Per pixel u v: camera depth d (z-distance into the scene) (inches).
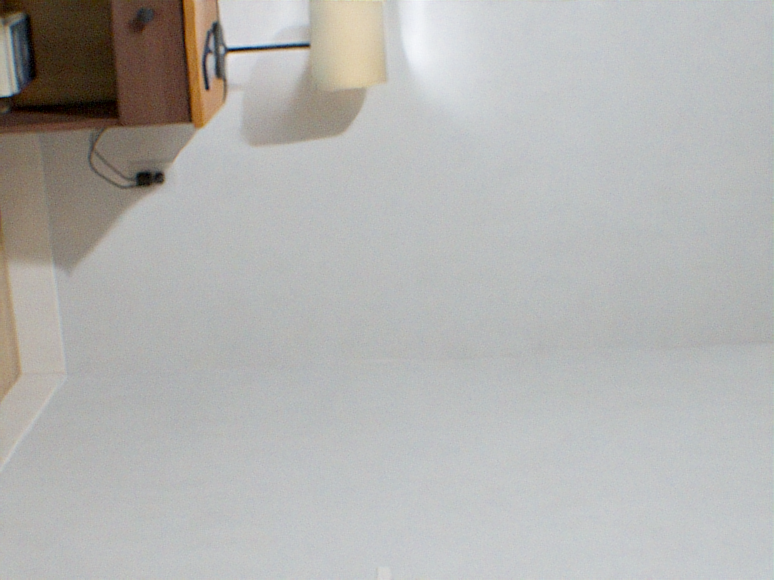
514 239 135.65
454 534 99.27
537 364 135.44
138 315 137.94
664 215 134.91
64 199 134.86
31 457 118.14
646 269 136.37
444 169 133.86
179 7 113.81
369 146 133.32
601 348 138.55
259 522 103.06
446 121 132.63
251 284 137.02
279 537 100.34
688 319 137.70
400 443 117.17
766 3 129.38
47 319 137.54
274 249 136.07
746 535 95.97
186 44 115.05
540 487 106.52
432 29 130.32
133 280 136.99
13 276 136.39
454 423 121.06
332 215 135.13
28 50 124.42
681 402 122.75
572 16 129.90
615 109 132.20
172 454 117.37
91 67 130.10
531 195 134.48
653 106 132.09
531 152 133.37
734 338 138.20
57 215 135.29
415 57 131.03
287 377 135.77
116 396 132.81
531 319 137.79
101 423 125.65
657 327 137.94
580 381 129.86
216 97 124.84
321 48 121.38
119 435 122.42
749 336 138.14
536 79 131.50
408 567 94.57
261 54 131.04
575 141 133.05
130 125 116.44
